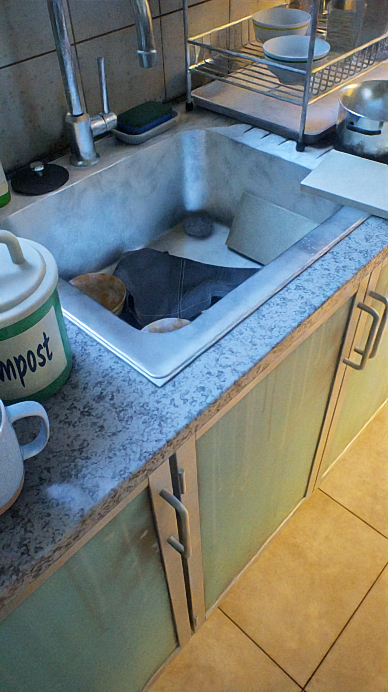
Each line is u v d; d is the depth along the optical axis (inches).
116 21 36.10
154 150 38.03
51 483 19.28
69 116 33.78
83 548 21.19
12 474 17.36
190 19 40.76
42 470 19.66
